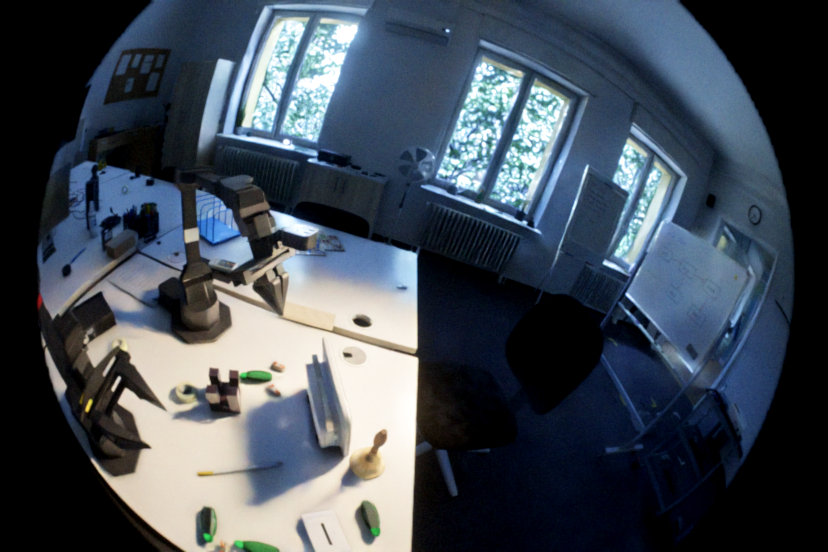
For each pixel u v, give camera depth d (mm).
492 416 1072
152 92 2177
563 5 1795
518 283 3846
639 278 1970
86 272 509
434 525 950
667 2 538
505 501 1131
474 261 3602
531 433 1622
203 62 2163
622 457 1503
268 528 325
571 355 955
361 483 496
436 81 2770
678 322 1428
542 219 3437
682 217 3203
